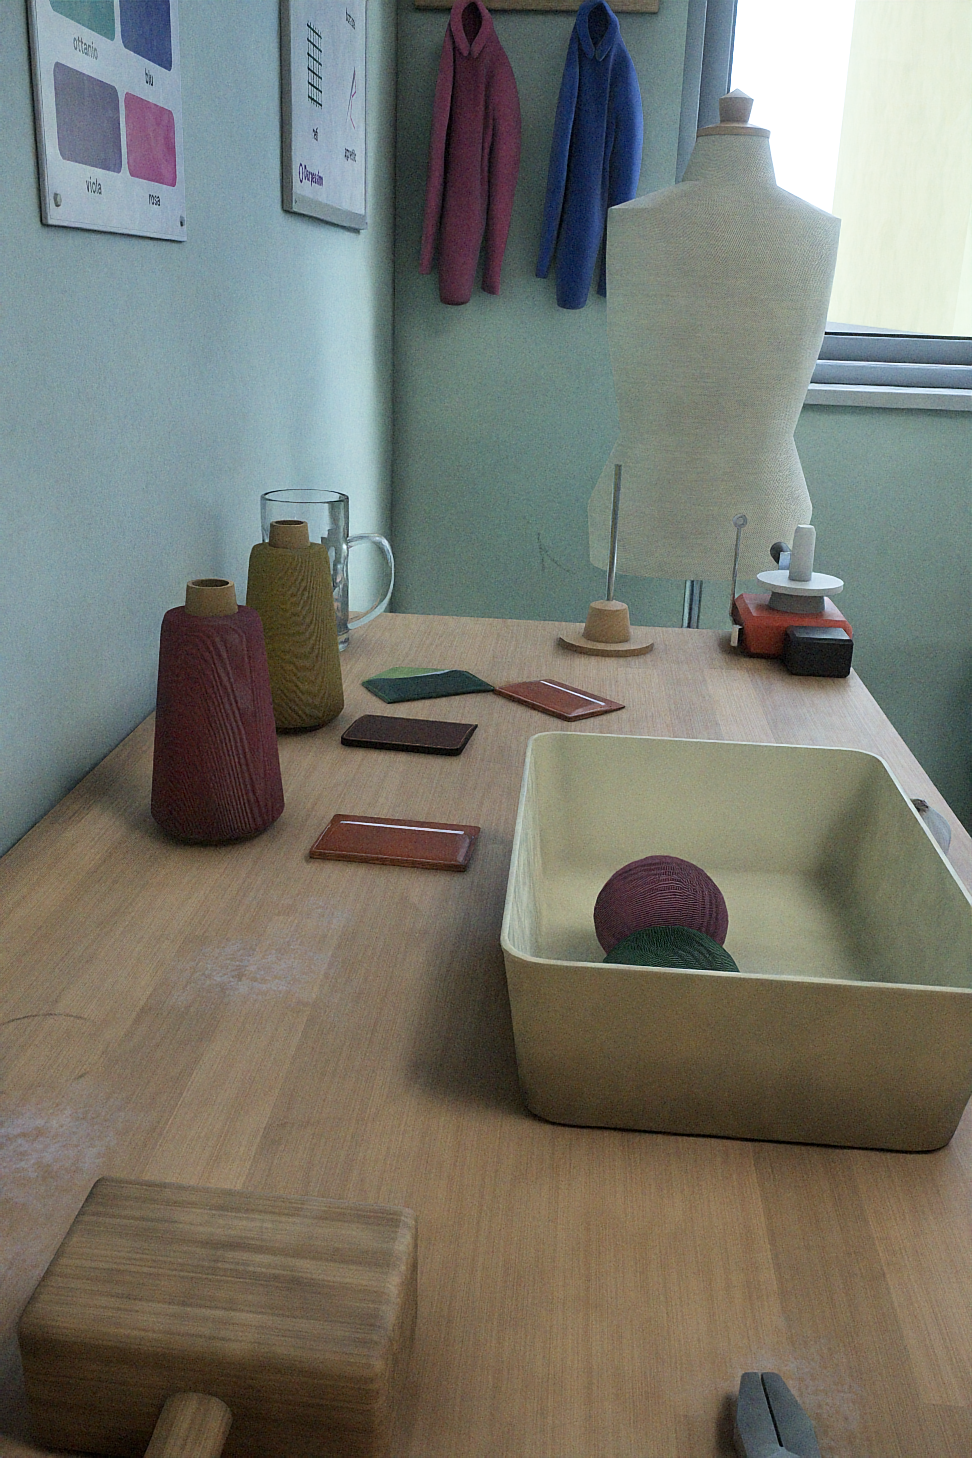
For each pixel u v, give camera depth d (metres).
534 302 2.377
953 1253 0.511
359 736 1.052
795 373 1.862
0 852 0.836
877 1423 0.432
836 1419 0.433
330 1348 0.386
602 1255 0.504
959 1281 0.497
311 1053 0.629
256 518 1.456
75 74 0.872
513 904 0.600
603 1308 0.477
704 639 1.410
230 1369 0.387
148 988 0.681
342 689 1.096
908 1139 0.565
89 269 0.929
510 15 2.230
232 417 1.332
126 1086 0.598
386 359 2.341
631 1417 0.432
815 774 0.813
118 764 0.992
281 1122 0.577
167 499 1.136
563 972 0.542
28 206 0.823
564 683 1.235
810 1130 0.568
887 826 0.753
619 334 1.852
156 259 1.071
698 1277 0.494
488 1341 0.461
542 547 2.520
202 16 1.157
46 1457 0.410
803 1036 0.546
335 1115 0.583
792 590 1.329
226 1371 0.387
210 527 1.275
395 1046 0.637
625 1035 0.554
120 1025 0.647
